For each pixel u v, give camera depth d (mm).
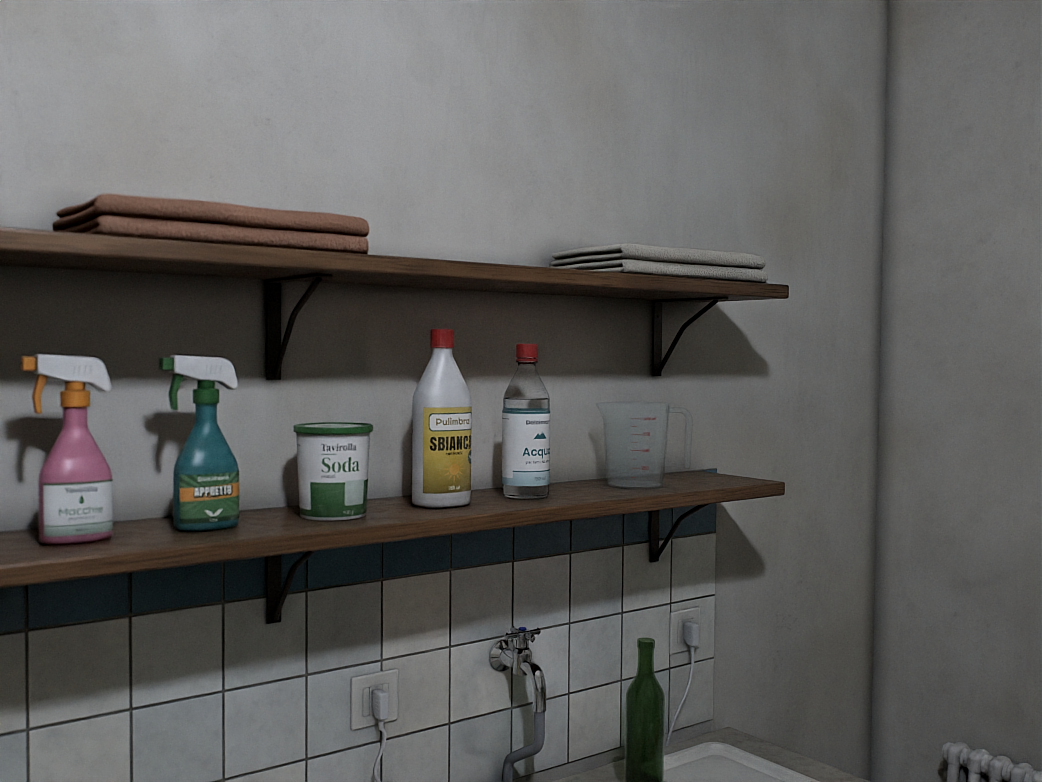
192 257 1207
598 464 1902
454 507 1533
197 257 1211
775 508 2213
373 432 1615
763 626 2204
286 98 1507
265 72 1486
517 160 1764
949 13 2270
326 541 1326
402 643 1657
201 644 1457
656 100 1955
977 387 2233
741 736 2022
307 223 1295
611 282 1605
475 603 1741
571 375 1855
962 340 2259
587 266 1703
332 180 1556
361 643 1612
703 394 2064
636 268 1636
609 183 1892
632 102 1919
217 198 1450
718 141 2063
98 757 1377
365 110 1585
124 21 1366
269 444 1511
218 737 1477
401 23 1617
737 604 2151
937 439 2310
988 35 2199
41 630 1328
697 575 2068
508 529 1777
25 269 1305
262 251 1259
